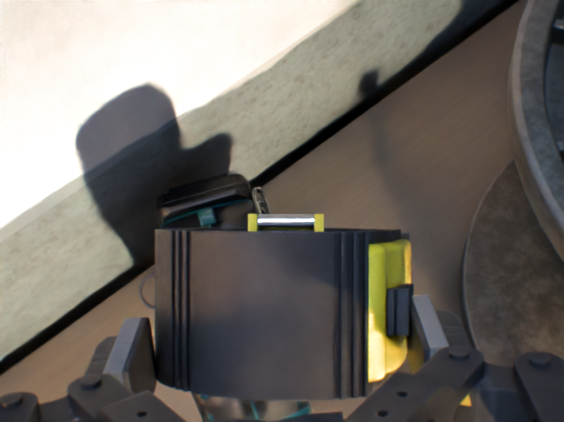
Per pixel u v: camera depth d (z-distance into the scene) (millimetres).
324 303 238
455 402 204
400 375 202
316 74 629
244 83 578
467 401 215
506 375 218
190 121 569
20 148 482
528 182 394
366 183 667
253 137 635
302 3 557
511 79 412
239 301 240
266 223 249
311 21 578
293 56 593
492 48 715
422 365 231
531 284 597
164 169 589
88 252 600
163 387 606
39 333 634
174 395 603
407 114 692
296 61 600
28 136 479
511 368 221
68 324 652
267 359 238
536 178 384
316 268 238
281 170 699
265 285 238
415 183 664
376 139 684
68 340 626
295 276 237
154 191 600
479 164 667
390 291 248
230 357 241
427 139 681
